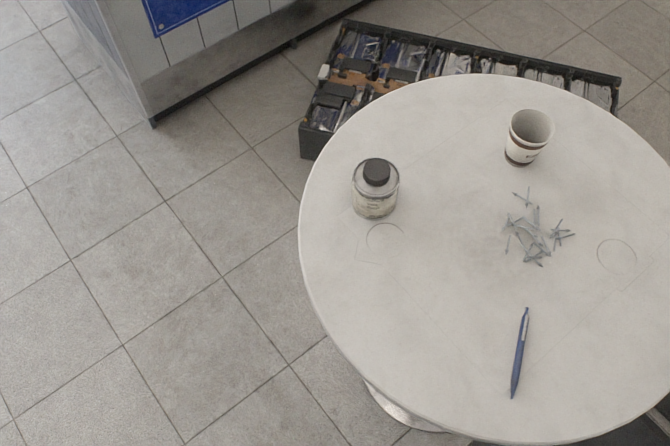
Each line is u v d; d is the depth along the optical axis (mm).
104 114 1952
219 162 1851
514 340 803
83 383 1502
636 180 935
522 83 1039
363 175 841
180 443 1429
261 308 1606
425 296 836
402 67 1869
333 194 922
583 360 788
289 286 1639
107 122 1934
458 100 1019
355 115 1002
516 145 896
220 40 1799
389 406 1464
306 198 919
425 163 952
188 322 1586
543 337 805
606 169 946
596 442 1422
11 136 1907
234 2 1725
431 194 922
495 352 795
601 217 901
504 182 933
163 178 1821
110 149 1878
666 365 784
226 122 1932
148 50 1644
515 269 857
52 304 1611
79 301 1616
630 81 2025
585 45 2112
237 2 1733
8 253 1691
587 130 986
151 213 1758
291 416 1462
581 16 2190
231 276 1654
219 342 1558
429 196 920
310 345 1554
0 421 1452
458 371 782
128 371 1518
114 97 1989
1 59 2085
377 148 967
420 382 775
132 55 1620
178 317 1593
